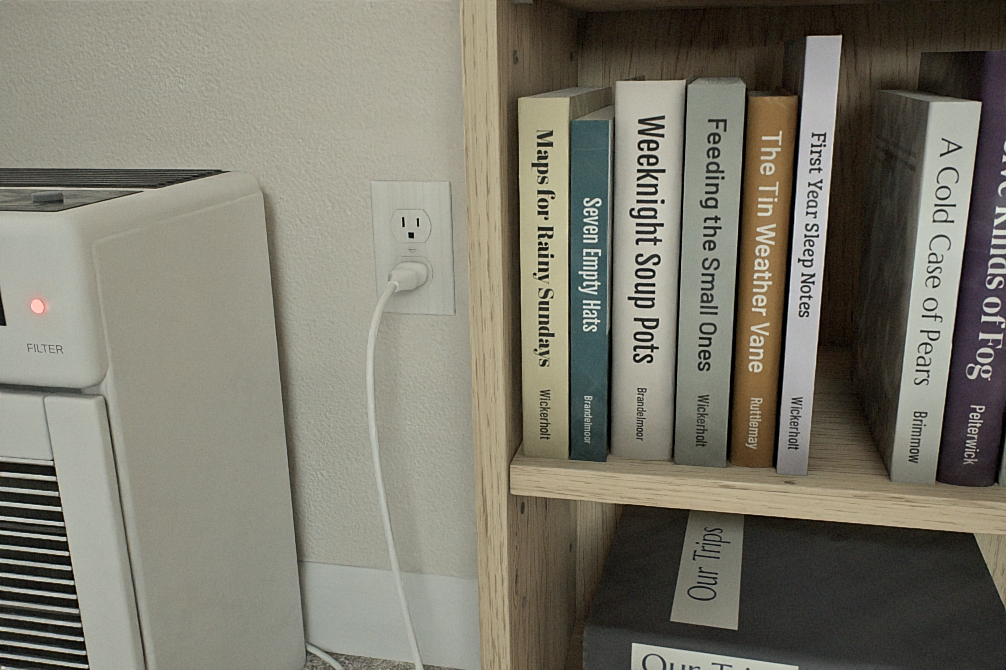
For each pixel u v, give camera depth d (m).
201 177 0.699
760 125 0.448
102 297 0.557
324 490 0.874
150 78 0.794
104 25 0.790
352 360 0.828
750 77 0.663
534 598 0.608
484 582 0.526
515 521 0.535
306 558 0.900
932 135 0.428
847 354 0.681
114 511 0.579
